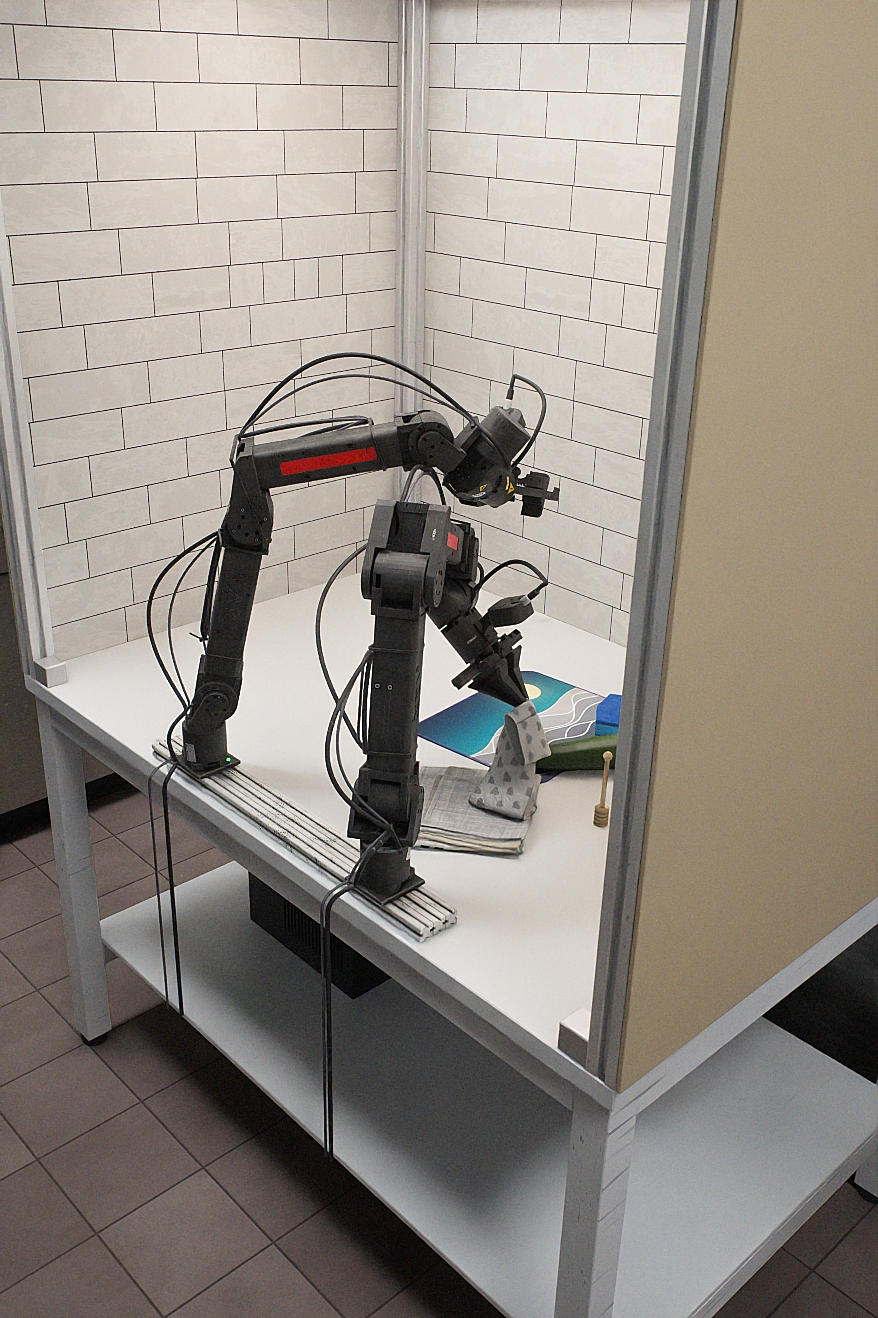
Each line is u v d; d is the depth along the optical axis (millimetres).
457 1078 1994
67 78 1803
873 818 1460
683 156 899
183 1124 2204
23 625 2024
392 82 2190
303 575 2421
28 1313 1865
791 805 1294
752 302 953
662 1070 1304
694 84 877
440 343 2353
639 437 2070
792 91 901
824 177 964
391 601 1422
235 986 2182
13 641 2786
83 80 1819
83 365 1964
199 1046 2380
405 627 1418
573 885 1561
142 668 2095
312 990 2177
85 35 1800
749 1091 1984
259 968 2227
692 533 1000
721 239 900
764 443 1030
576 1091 1306
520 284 2168
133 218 1942
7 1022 2428
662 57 1846
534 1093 1969
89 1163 2121
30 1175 2095
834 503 1146
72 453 2001
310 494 2367
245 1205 2050
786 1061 2046
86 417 1997
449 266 2281
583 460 2173
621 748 1107
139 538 2139
